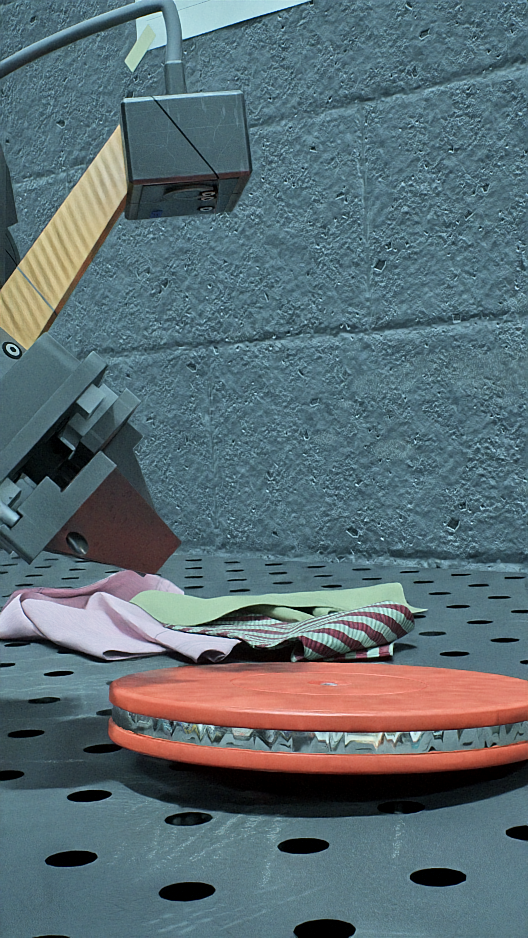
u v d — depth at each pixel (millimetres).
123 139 515
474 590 1006
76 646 790
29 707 652
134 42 1430
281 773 513
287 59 1293
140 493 556
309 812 461
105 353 1486
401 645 782
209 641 752
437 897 375
